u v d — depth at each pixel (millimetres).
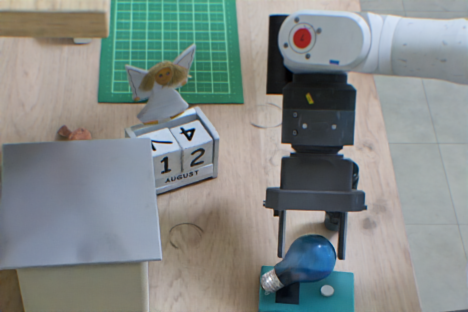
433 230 2517
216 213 1348
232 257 1301
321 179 1166
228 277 1279
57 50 1549
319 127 1134
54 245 1094
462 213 2558
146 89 1291
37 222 1114
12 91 1485
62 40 1565
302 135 1143
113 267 1124
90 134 1403
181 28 1592
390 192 1387
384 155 1433
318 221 1347
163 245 1309
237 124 1461
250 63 1549
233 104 1488
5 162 1171
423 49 1071
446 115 2792
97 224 1116
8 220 1114
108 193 1146
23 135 1427
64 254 1087
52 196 1140
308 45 1107
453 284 2409
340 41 1089
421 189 2606
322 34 1097
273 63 1174
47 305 1166
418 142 2718
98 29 847
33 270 1114
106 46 1556
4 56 1535
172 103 1321
